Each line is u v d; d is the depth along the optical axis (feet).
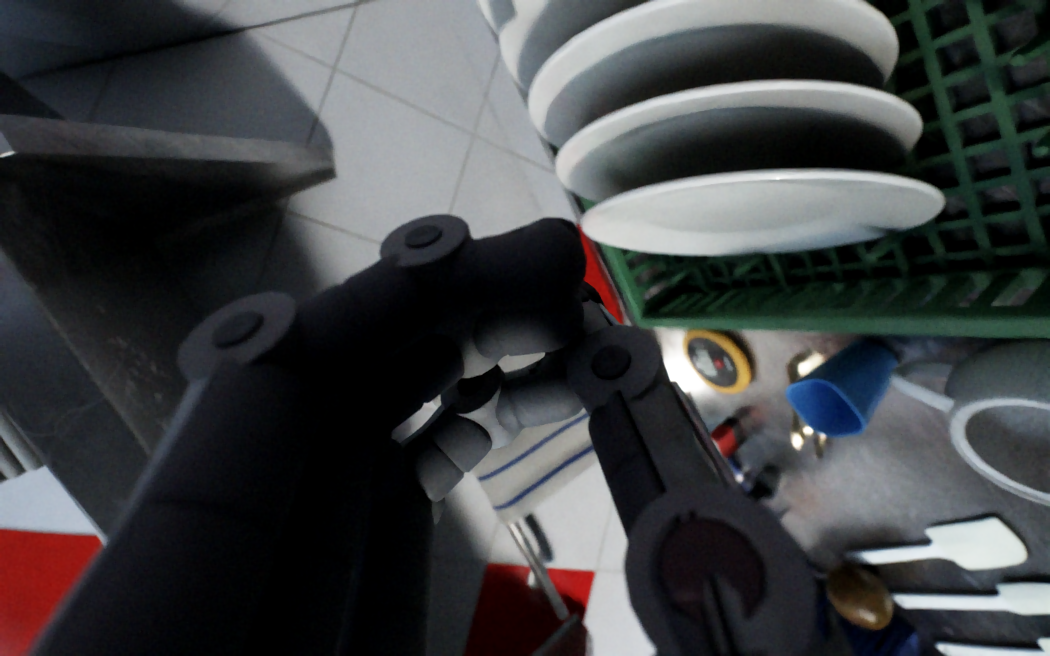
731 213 1.279
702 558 0.180
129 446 0.826
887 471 1.750
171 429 0.167
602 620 2.408
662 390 0.259
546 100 1.208
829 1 0.795
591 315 0.321
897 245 1.260
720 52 1.020
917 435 1.578
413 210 2.025
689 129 1.091
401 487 0.282
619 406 0.248
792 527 2.413
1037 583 1.464
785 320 1.407
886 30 0.863
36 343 0.777
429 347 0.274
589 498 2.385
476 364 0.300
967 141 1.092
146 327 1.139
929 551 1.742
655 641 0.172
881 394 1.420
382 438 0.281
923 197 0.938
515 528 1.961
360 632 0.224
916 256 1.268
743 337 2.039
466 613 2.099
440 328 0.246
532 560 1.994
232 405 0.165
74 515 1.536
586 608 2.368
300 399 0.187
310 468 0.221
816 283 1.532
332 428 0.241
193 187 1.362
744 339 2.040
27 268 0.802
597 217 1.253
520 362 1.970
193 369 0.182
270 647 0.168
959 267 1.207
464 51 2.133
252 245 1.762
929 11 1.036
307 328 0.200
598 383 0.267
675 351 2.524
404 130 2.013
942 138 1.141
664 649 0.169
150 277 1.372
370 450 0.255
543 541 2.270
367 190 1.944
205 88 1.705
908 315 1.110
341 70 1.908
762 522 0.181
